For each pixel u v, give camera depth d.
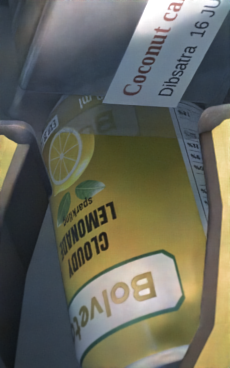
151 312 0.252
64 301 0.458
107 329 0.257
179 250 0.262
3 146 0.180
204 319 0.141
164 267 0.259
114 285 0.262
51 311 0.465
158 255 0.262
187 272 0.258
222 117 0.173
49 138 0.312
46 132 0.315
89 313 0.265
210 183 0.163
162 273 0.258
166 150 0.286
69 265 0.282
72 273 0.279
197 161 0.288
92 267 0.271
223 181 0.162
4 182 0.174
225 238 0.152
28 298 0.449
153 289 0.255
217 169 0.166
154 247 0.263
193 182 0.281
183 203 0.274
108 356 0.258
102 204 0.279
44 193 0.190
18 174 0.176
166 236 0.265
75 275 0.277
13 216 0.172
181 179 0.280
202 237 0.267
